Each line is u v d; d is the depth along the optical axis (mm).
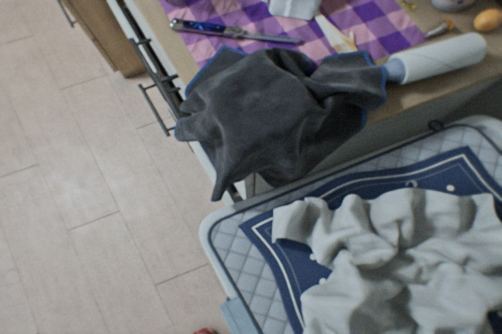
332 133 469
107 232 1247
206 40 519
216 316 1157
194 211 1266
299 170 492
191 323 1152
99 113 1393
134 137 1359
